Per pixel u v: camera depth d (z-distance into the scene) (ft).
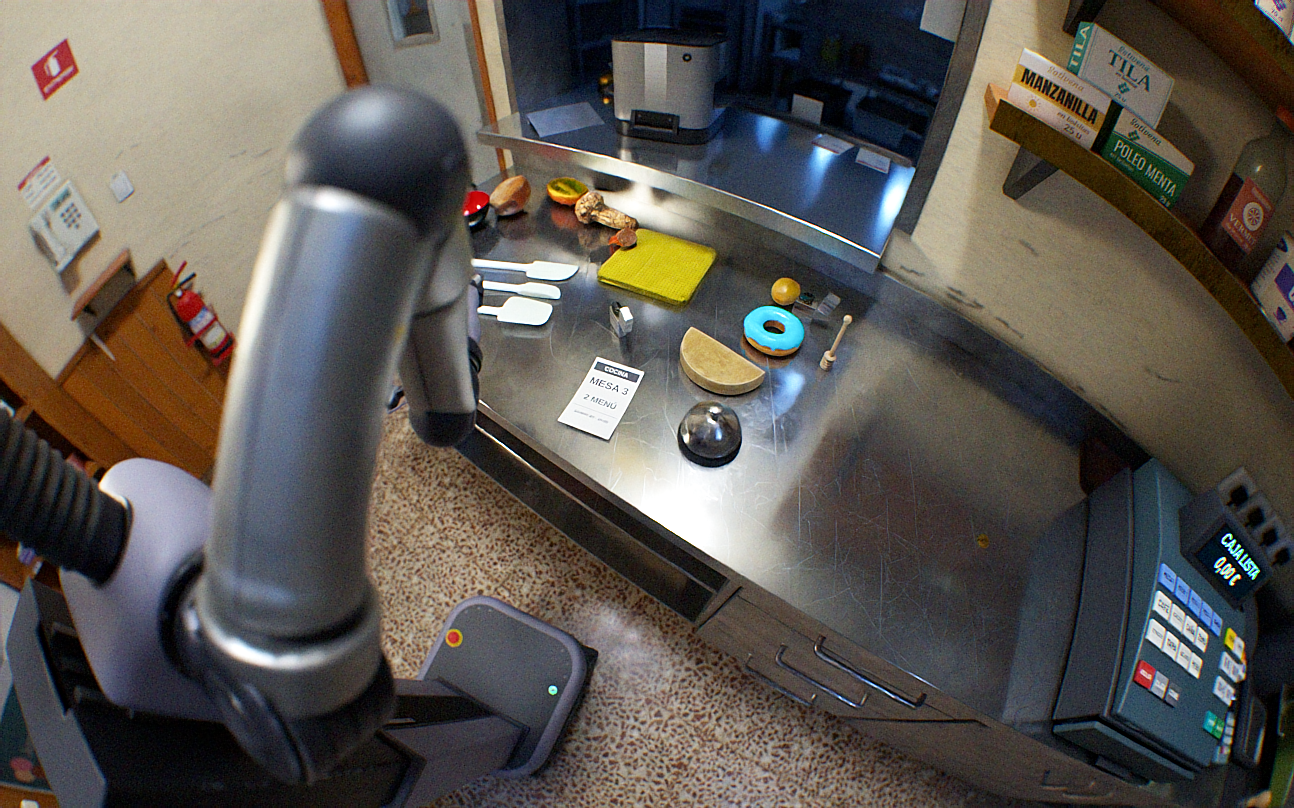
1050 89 0.846
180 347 3.981
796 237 2.141
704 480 1.885
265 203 4.211
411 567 4.579
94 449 2.742
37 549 0.311
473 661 3.330
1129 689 0.777
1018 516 1.675
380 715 0.648
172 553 0.554
